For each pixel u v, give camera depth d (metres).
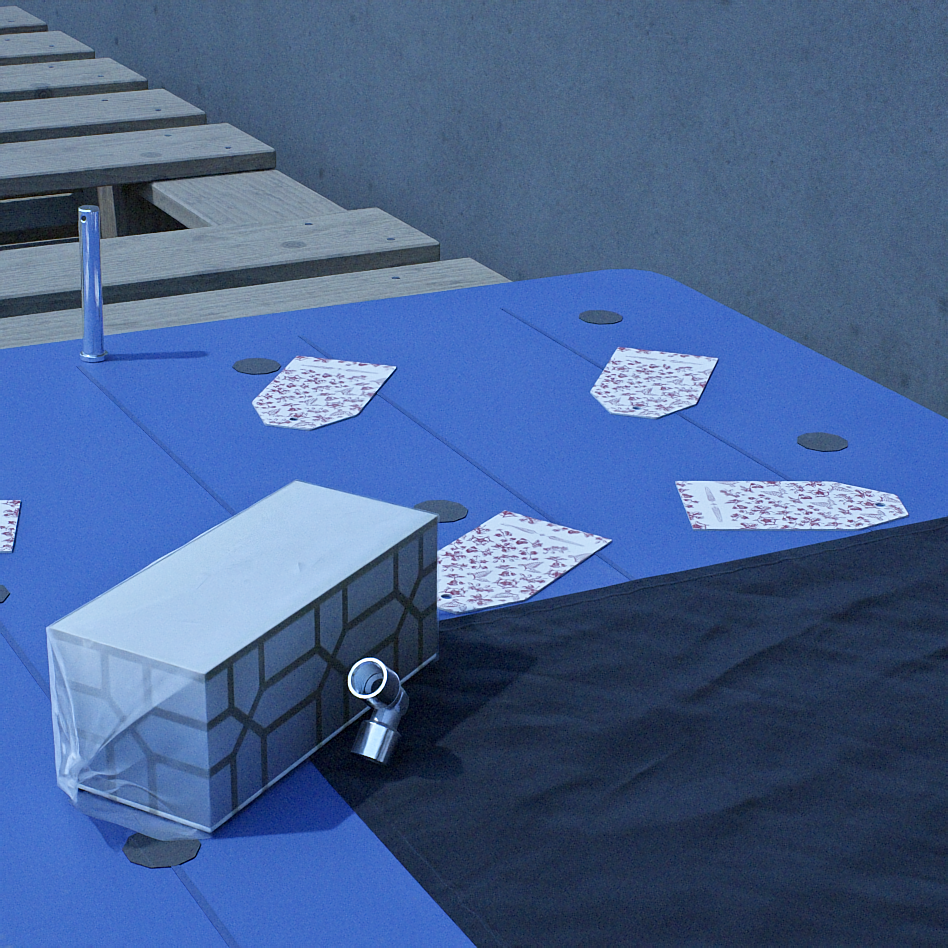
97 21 2.690
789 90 1.486
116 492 1.090
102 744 0.808
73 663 0.802
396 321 1.349
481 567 1.017
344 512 0.899
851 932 0.752
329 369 1.261
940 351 1.390
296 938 0.741
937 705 0.906
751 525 1.072
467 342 1.316
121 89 2.207
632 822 0.814
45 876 0.771
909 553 1.046
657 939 0.744
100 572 1.003
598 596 0.993
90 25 2.715
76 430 1.165
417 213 2.006
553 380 1.259
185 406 1.203
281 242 1.695
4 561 1.011
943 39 1.342
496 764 0.850
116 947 0.733
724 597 0.996
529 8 1.772
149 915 0.751
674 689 0.912
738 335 1.344
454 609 0.975
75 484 1.097
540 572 1.014
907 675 0.930
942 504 1.106
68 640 0.799
